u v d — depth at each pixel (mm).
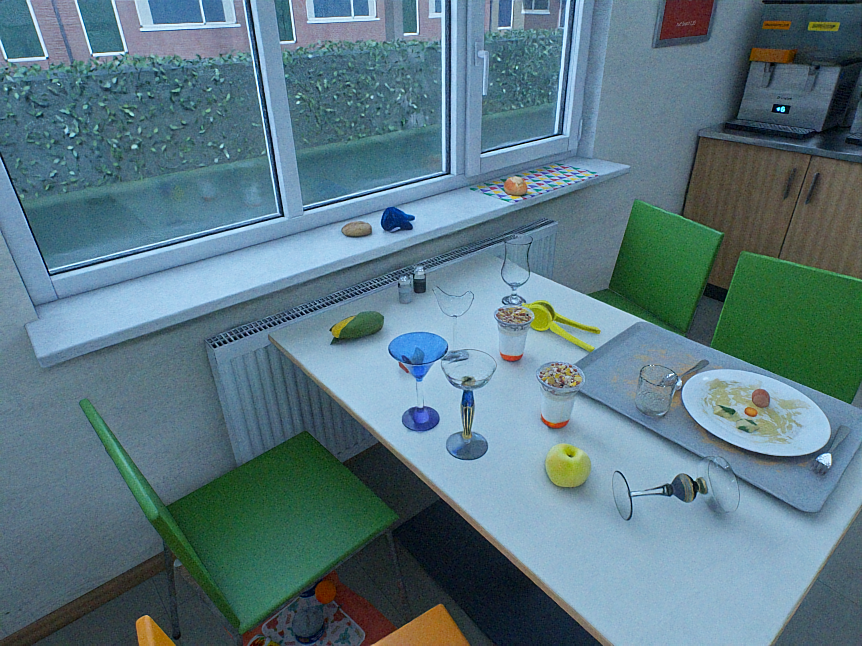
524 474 1018
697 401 1161
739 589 818
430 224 1682
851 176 2377
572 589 821
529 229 2107
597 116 2229
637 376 1262
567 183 2012
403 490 1943
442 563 1672
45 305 1269
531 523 924
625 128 2390
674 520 925
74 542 1468
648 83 2373
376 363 1330
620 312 1526
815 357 1594
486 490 986
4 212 1162
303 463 1429
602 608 795
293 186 1566
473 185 2017
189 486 1637
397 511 1865
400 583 1392
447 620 1067
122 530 1548
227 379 1468
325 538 1231
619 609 794
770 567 848
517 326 1248
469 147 1915
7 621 1431
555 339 1412
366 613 1555
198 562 1004
